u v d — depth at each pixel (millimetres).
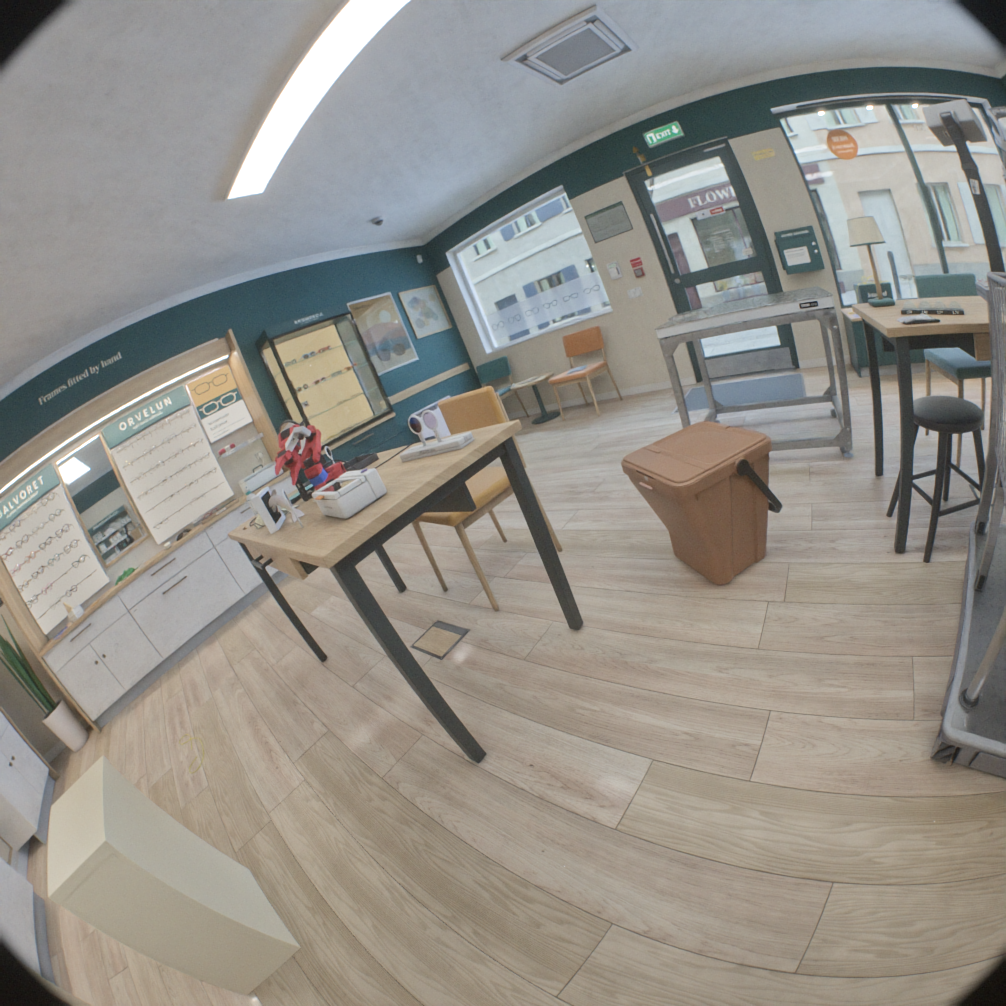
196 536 2483
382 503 861
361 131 1749
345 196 2552
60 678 1482
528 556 1972
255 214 2103
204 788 1097
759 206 2414
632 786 786
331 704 1437
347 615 2092
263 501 1070
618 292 3638
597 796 796
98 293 1583
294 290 3386
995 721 298
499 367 4843
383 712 1316
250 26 538
